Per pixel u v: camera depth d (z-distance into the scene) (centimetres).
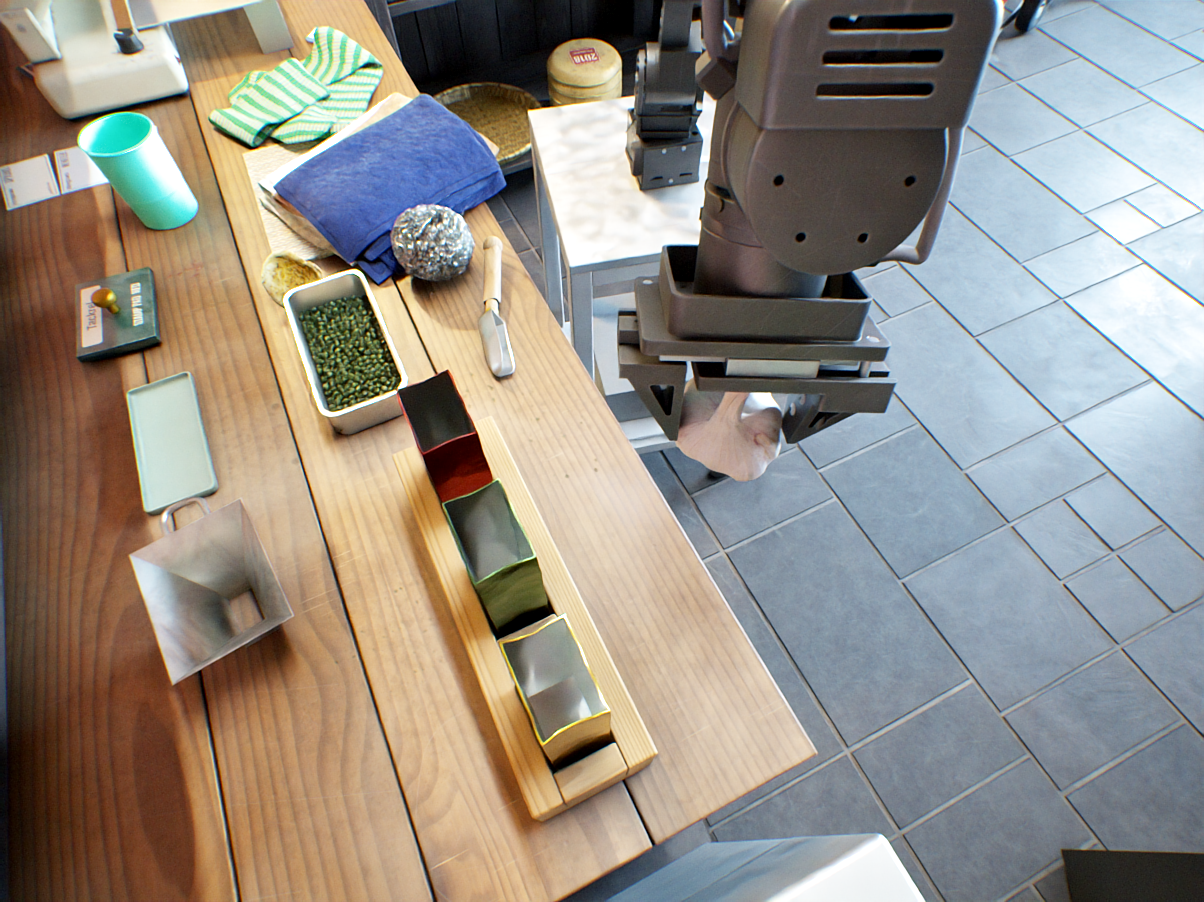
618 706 44.5
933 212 27.6
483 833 46.3
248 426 63.8
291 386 66.2
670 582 55.4
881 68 16.7
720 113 24.8
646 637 53.1
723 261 27.0
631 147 91.0
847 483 150.7
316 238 75.0
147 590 48.5
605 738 42.9
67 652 53.1
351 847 45.9
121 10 89.3
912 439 156.3
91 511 59.4
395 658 52.5
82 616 54.5
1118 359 167.2
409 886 44.7
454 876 45.0
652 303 30.5
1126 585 137.7
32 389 66.3
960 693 127.4
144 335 67.5
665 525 58.0
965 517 146.0
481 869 45.2
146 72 86.5
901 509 147.2
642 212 92.9
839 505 147.9
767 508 147.8
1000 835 115.4
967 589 137.7
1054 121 215.9
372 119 79.3
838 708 126.3
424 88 204.9
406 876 45.0
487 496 42.5
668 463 154.3
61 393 66.1
